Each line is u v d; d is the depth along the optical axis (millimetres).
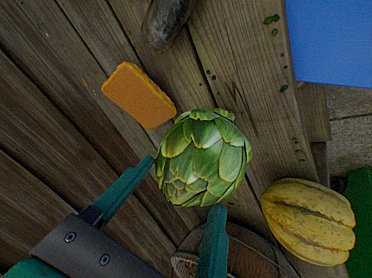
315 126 712
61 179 403
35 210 366
